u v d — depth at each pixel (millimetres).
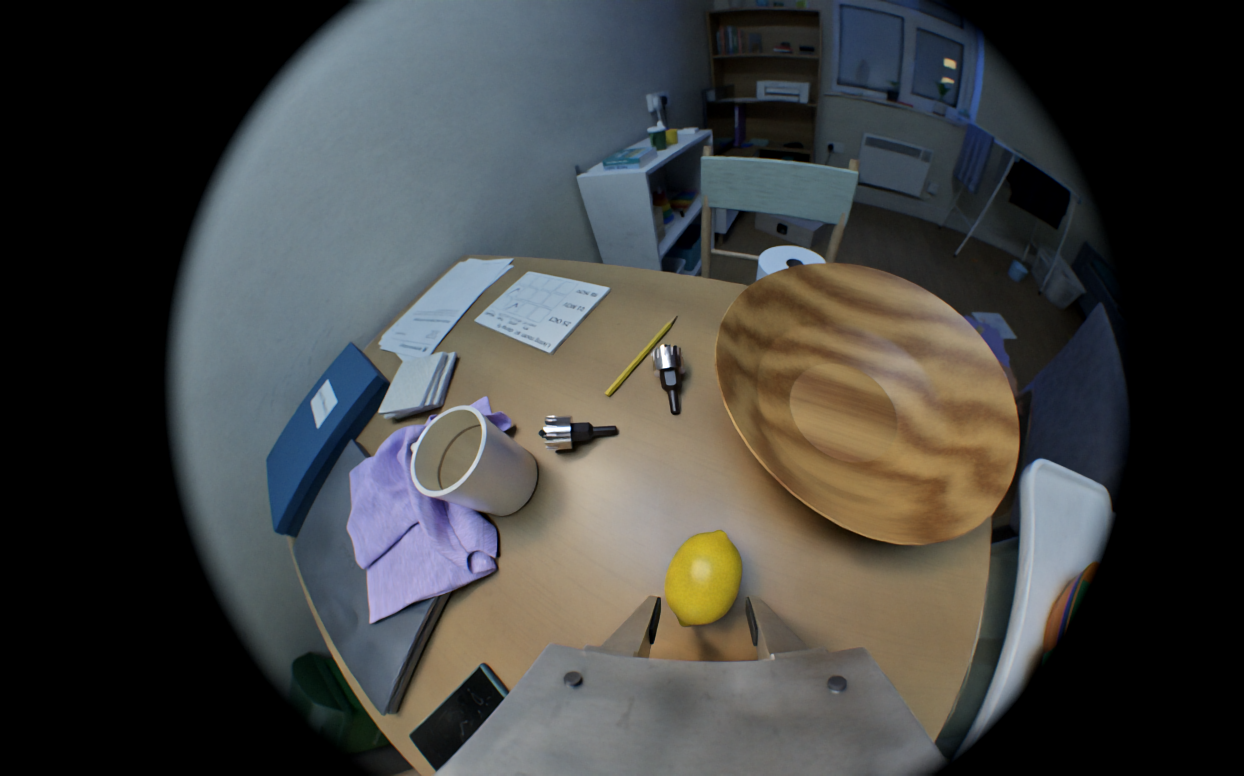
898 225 1716
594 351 366
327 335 435
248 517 272
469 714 140
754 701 55
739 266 1620
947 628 128
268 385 328
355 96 275
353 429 349
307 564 213
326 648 401
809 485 179
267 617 245
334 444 320
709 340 345
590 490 262
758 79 1568
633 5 724
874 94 1337
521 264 556
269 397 333
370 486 246
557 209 928
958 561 156
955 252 1458
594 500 255
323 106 228
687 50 1190
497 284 526
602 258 1208
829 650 152
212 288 168
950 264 1390
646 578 210
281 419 363
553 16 524
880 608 159
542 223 894
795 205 566
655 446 277
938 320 220
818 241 1658
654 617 134
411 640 170
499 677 169
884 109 1308
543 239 924
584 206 1040
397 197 476
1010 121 682
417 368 371
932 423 209
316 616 189
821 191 515
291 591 346
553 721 50
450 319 479
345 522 247
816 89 1440
